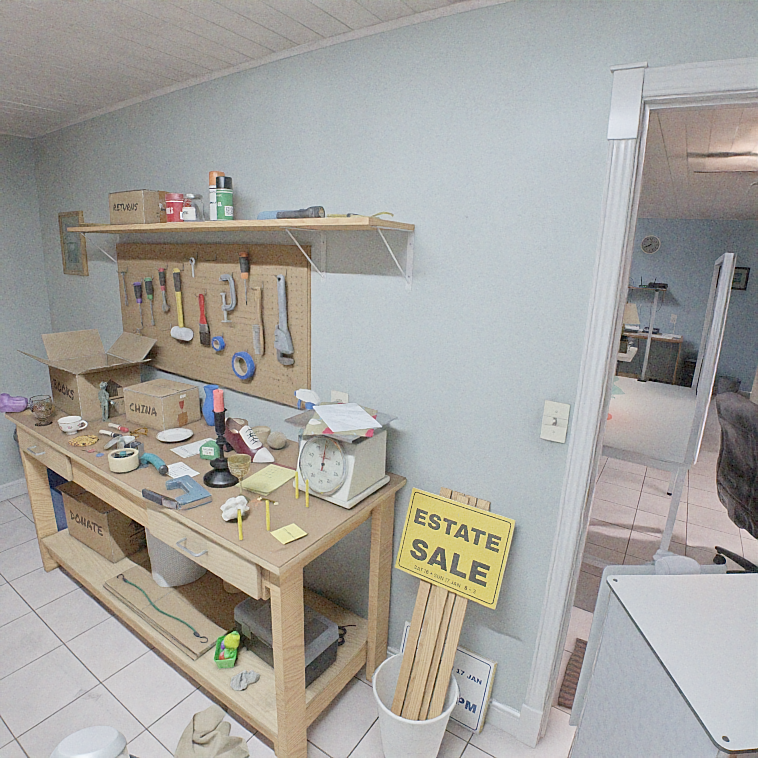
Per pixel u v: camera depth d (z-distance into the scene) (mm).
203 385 2199
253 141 1742
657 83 1018
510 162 1250
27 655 1799
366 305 1600
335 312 1680
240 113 1752
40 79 1809
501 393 1393
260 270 1814
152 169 2116
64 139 2523
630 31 1036
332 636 1596
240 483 1420
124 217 1923
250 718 1474
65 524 2535
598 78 1094
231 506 1310
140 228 1826
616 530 2896
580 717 1212
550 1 1114
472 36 1236
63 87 1916
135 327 2397
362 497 1453
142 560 2144
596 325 1199
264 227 1544
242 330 1939
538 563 1428
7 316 2808
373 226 1283
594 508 3158
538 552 1422
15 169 2698
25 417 2044
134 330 2319
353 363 1679
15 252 2784
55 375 2113
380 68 1403
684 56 990
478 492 1498
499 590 1402
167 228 1749
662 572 1146
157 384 2074
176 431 1933
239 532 1230
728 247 5781
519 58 1183
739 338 5902
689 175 3315
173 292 2155
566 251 1217
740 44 929
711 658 865
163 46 1533
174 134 1987
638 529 2909
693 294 6103
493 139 1263
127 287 2371
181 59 1646
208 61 1667
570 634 2055
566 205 1195
